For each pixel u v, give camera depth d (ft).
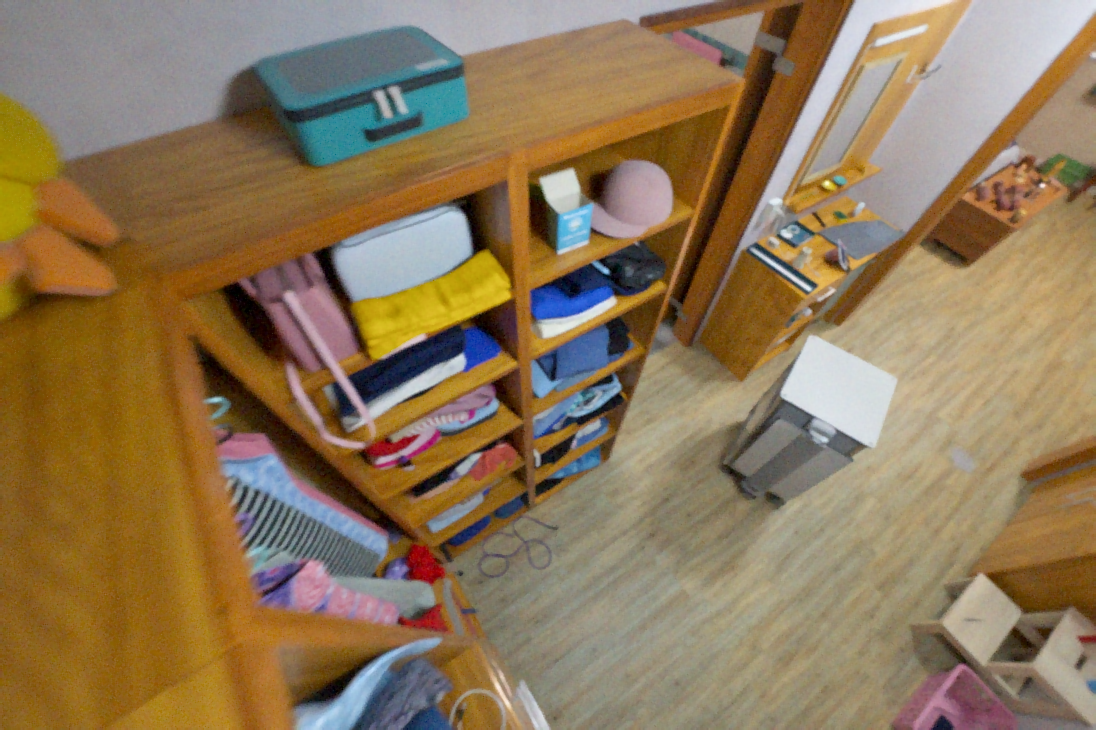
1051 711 5.543
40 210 1.520
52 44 1.865
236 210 1.935
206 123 2.362
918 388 9.739
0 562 1.106
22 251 1.365
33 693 0.955
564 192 3.092
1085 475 7.282
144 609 1.059
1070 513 6.642
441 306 2.800
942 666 6.762
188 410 1.380
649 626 7.056
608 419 7.392
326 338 2.525
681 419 9.181
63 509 1.188
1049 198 11.538
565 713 6.389
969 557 7.705
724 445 8.871
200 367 2.608
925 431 9.131
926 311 11.077
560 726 6.299
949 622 6.426
